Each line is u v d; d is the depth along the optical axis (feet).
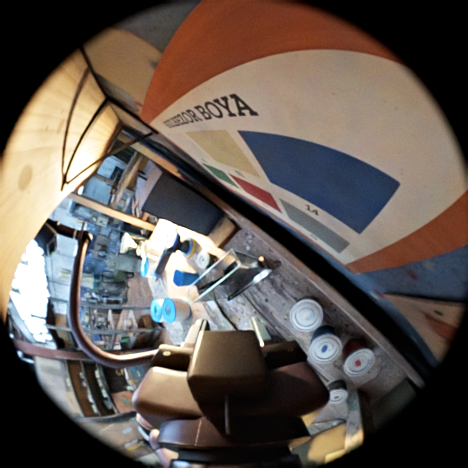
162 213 1.306
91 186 5.481
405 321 0.266
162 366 0.169
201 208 1.579
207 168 0.845
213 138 0.318
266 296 1.258
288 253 0.984
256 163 0.311
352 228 0.225
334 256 0.531
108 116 0.535
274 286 1.245
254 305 1.293
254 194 0.660
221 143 0.322
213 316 1.511
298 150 0.164
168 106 0.241
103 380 2.251
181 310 1.599
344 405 0.370
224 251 1.689
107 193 6.487
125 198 7.533
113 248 9.080
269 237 1.105
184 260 2.068
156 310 1.828
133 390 2.623
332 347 0.631
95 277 7.958
